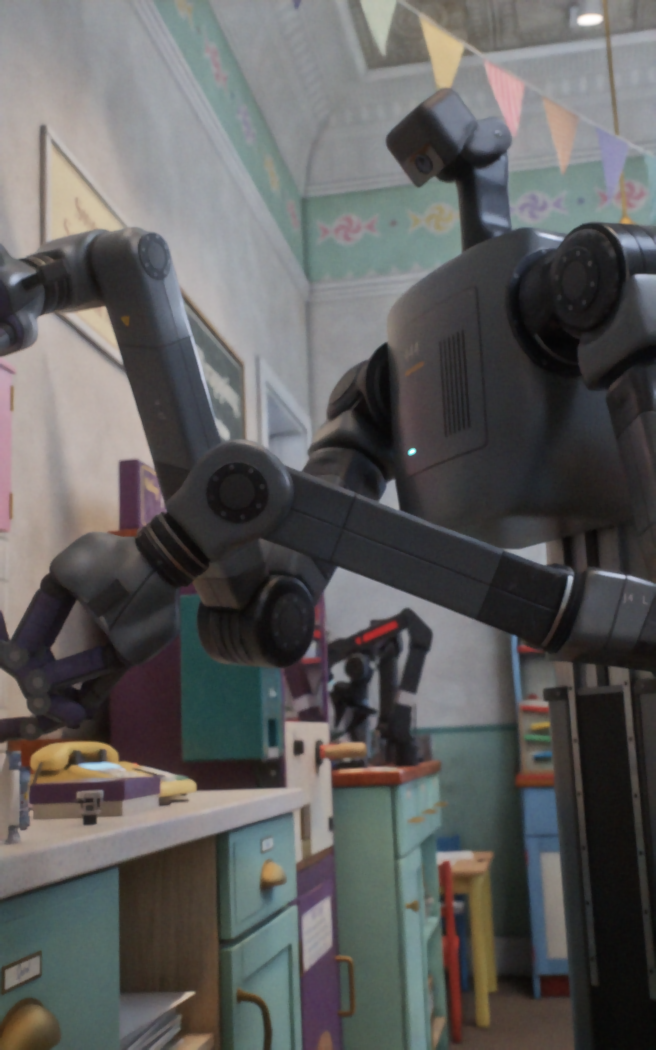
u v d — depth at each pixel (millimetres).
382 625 3259
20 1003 972
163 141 3434
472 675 5035
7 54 2404
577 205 5319
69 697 949
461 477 1240
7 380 2076
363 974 2807
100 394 2777
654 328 1044
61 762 1814
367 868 2849
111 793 1408
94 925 1140
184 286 3534
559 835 1375
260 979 1757
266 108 4829
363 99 5354
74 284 1179
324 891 2622
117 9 3113
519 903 4837
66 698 914
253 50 4581
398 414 1377
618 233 1072
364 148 5497
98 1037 1129
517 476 1178
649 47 5067
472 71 5193
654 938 1227
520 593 978
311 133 5442
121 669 948
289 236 5210
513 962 4786
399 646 3640
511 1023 4002
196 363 1228
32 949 1006
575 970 1334
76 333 2658
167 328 1191
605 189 5308
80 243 1184
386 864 2842
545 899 4394
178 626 930
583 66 5171
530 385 1179
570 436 1185
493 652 5036
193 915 1601
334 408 1497
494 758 4958
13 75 2425
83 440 2651
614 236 1070
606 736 1307
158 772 1943
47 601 903
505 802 4918
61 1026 1051
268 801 1793
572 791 1351
